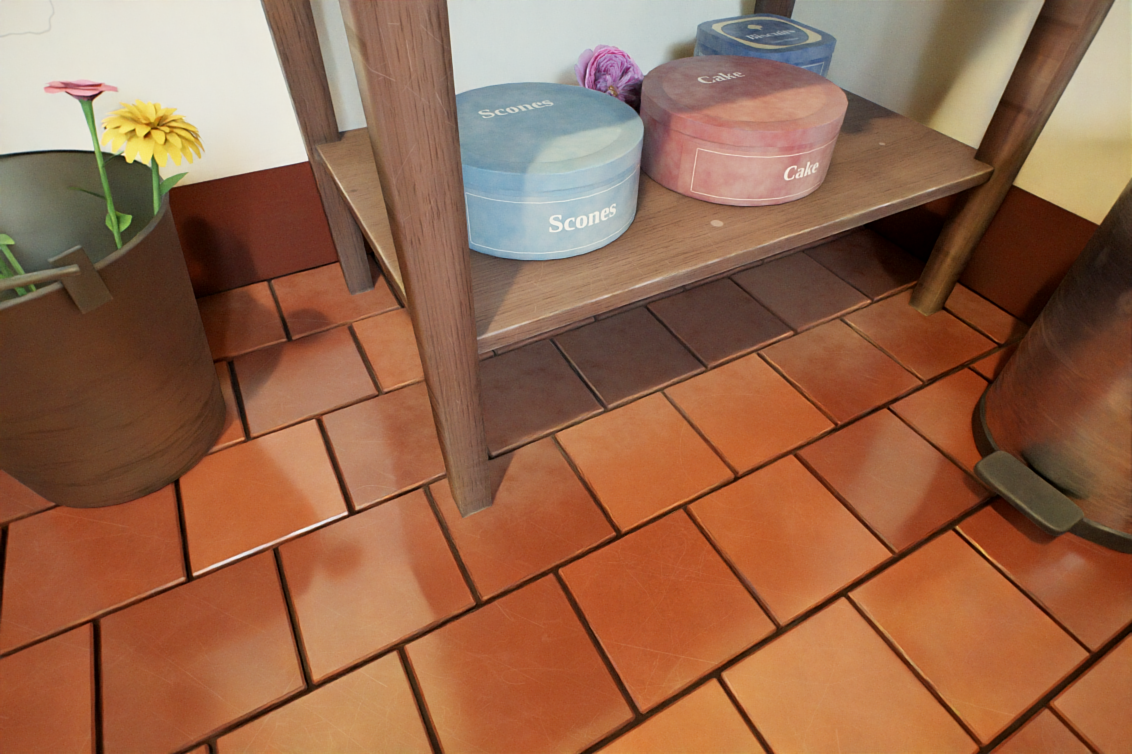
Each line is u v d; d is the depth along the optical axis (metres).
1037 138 0.736
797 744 0.504
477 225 0.577
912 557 0.625
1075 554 0.632
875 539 0.639
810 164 0.659
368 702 0.519
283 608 0.574
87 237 0.672
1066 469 0.624
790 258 1.000
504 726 0.508
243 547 0.617
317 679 0.531
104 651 0.543
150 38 0.694
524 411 0.753
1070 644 0.566
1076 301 0.593
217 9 0.708
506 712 0.516
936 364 0.830
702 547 0.629
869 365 0.825
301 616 0.569
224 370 0.791
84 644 0.547
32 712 0.508
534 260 0.592
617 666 0.544
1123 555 0.632
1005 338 0.870
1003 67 0.816
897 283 0.958
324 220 0.917
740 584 0.601
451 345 0.489
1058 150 0.792
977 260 0.929
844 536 0.641
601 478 0.686
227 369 0.793
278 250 0.911
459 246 0.435
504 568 0.607
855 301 0.923
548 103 0.640
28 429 0.535
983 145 0.754
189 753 0.489
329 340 0.836
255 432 0.721
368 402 0.758
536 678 0.535
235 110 0.777
